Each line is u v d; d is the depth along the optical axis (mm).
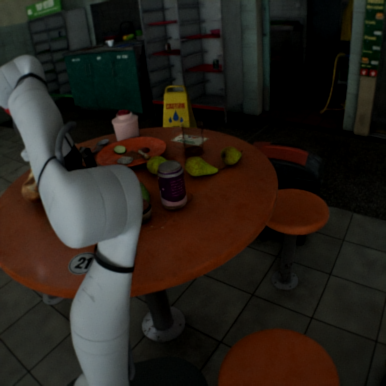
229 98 3296
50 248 697
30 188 813
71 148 607
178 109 2826
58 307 1457
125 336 445
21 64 466
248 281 1532
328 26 5695
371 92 2696
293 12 5847
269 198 804
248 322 1326
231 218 745
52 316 1409
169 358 903
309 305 1365
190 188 878
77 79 4221
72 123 398
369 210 1922
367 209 1933
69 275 619
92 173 350
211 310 1401
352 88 2855
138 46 3428
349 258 1586
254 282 1523
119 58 3582
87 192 328
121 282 412
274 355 737
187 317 1377
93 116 4223
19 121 414
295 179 1483
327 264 1570
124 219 362
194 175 915
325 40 5877
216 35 3109
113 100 4005
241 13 3098
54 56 4565
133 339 1291
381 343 1141
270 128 3259
